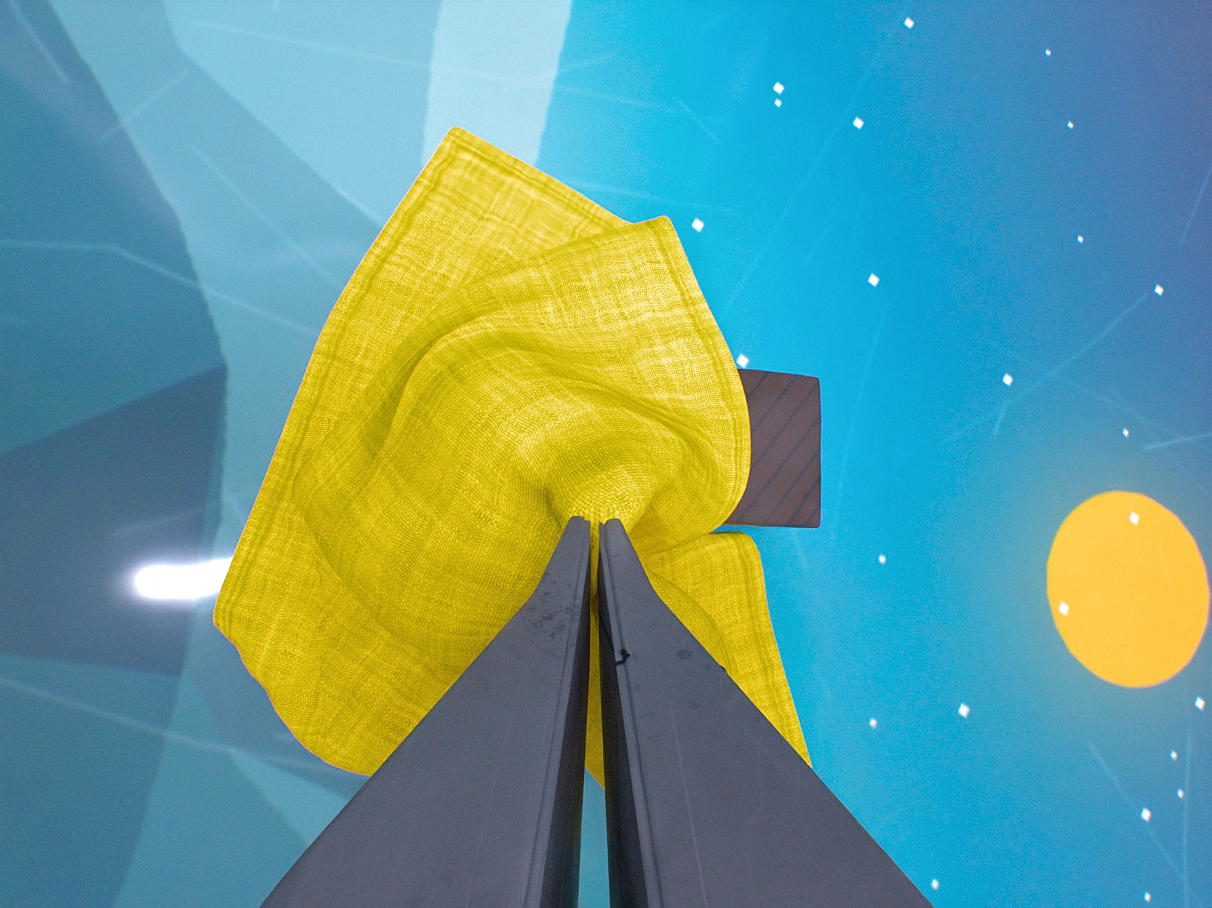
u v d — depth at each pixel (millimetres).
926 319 235
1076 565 233
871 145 240
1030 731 222
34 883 164
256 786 176
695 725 52
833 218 233
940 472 228
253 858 174
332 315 195
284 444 188
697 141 227
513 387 122
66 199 186
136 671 175
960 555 225
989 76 255
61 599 173
